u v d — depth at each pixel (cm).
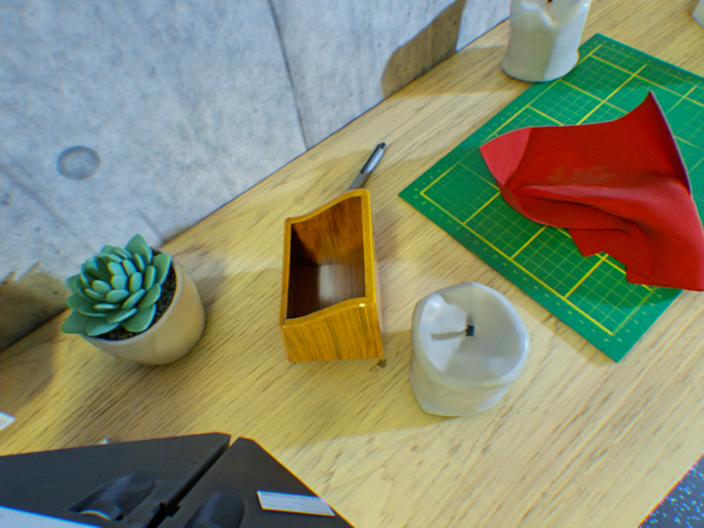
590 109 44.9
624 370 32.7
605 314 34.6
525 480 30.1
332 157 46.5
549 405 32.2
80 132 32.1
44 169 32.2
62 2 26.7
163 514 7.6
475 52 51.7
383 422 33.0
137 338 31.5
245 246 42.3
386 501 30.5
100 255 31.4
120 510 6.9
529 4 43.6
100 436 35.1
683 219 33.9
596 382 32.6
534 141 41.5
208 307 39.5
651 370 32.5
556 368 33.4
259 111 40.6
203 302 39.8
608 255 37.0
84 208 36.1
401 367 34.8
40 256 36.5
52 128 30.8
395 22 43.7
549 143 42.2
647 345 33.4
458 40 51.4
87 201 35.9
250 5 33.8
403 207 42.3
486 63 50.6
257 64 37.3
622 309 34.6
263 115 41.1
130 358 33.4
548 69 46.0
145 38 30.7
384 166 45.0
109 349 32.0
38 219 34.4
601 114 44.4
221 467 9.7
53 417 36.3
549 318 35.3
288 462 32.4
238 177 44.1
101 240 39.1
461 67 50.8
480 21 51.6
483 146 36.6
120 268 30.8
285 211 43.7
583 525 28.5
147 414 35.5
